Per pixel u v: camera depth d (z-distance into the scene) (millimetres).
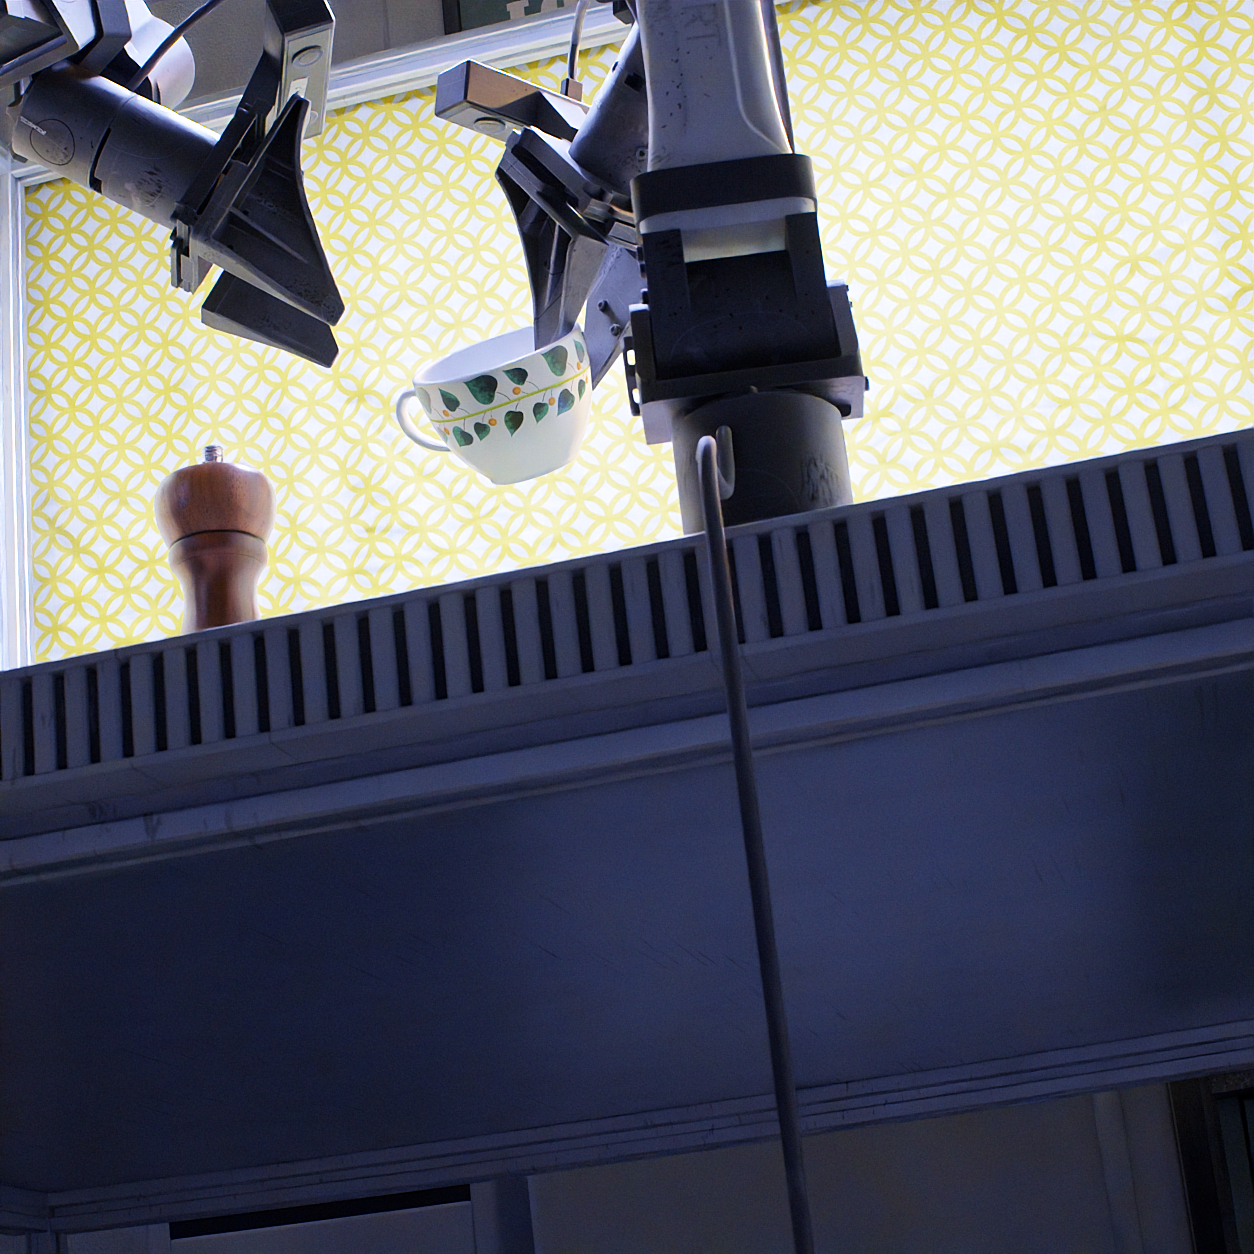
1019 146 2050
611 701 819
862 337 2039
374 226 2180
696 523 879
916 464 1988
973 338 2013
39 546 2177
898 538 788
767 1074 1735
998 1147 2015
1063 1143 2001
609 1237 2084
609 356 1299
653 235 919
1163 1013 1680
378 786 852
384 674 819
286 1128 1741
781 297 912
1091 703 827
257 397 2166
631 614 803
